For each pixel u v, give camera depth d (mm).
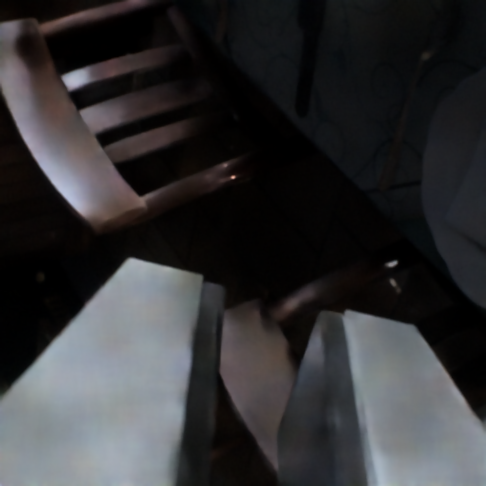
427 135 703
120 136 3095
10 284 3517
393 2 727
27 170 3279
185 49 1301
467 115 669
